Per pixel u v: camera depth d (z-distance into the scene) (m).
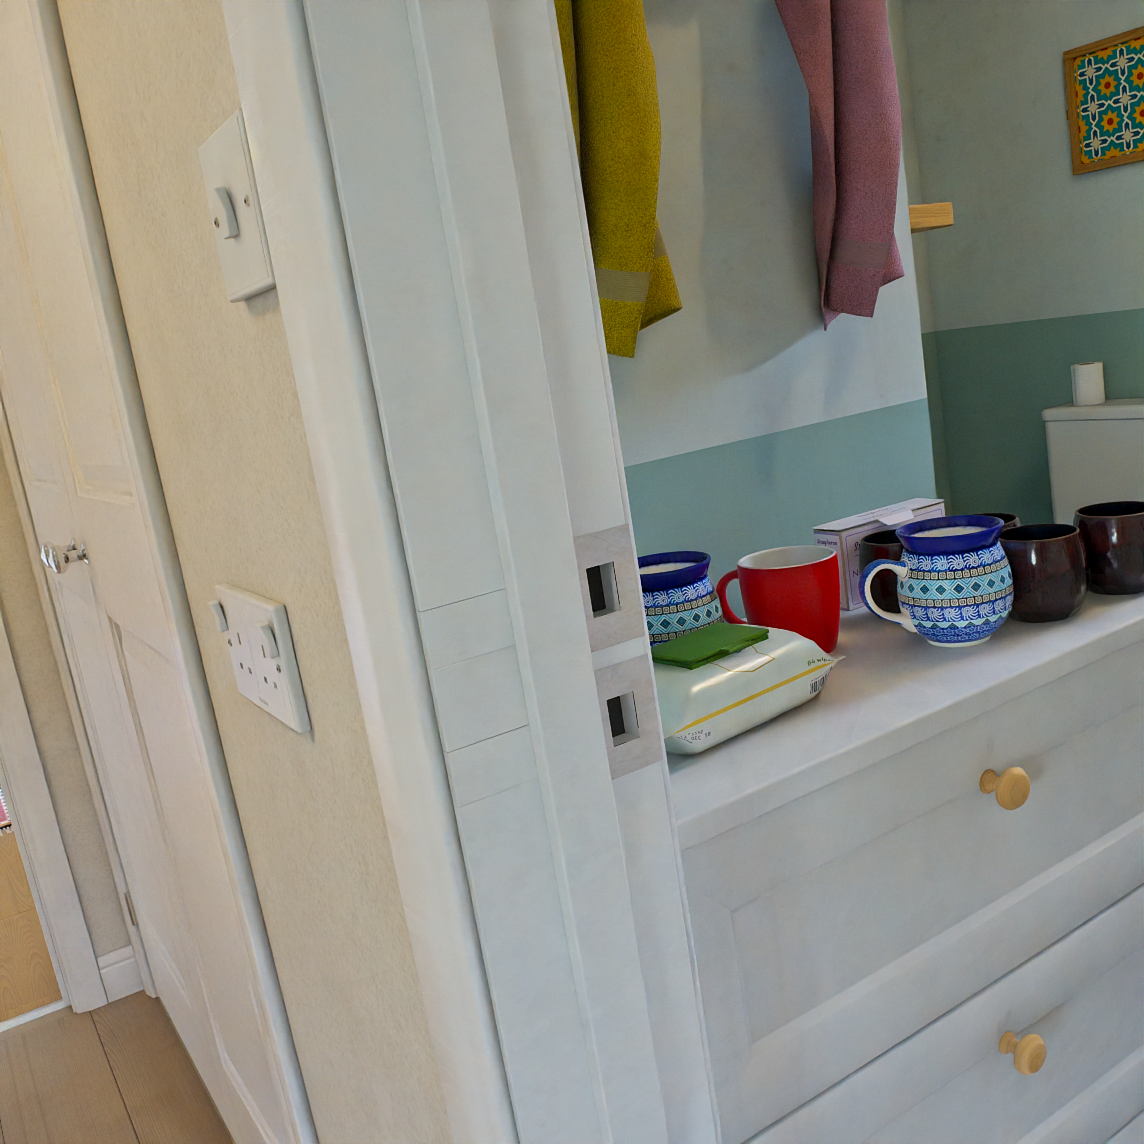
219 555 0.831
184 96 0.640
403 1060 0.739
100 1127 1.812
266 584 0.738
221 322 0.683
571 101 0.945
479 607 0.536
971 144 3.025
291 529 0.661
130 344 0.925
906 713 0.829
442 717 0.531
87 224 0.899
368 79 0.483
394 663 0.534
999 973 0.923
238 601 0.775
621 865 0.580
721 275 1.132
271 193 0.508
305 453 0.606
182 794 1.299
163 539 0.955
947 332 3.249
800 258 1.184
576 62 0.960
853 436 1.249
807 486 1.220
